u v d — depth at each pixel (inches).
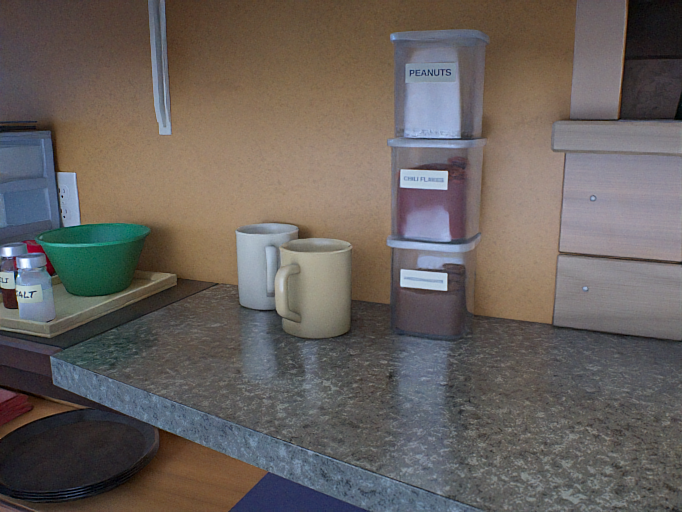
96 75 43.15
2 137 41.59
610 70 29.86
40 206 46.96
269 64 37.65
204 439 24.41
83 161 45.24
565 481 19.47
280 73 37.48
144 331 33.05
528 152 32.69
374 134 35.90
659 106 132.26
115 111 43.11
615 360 28.94
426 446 21.64
